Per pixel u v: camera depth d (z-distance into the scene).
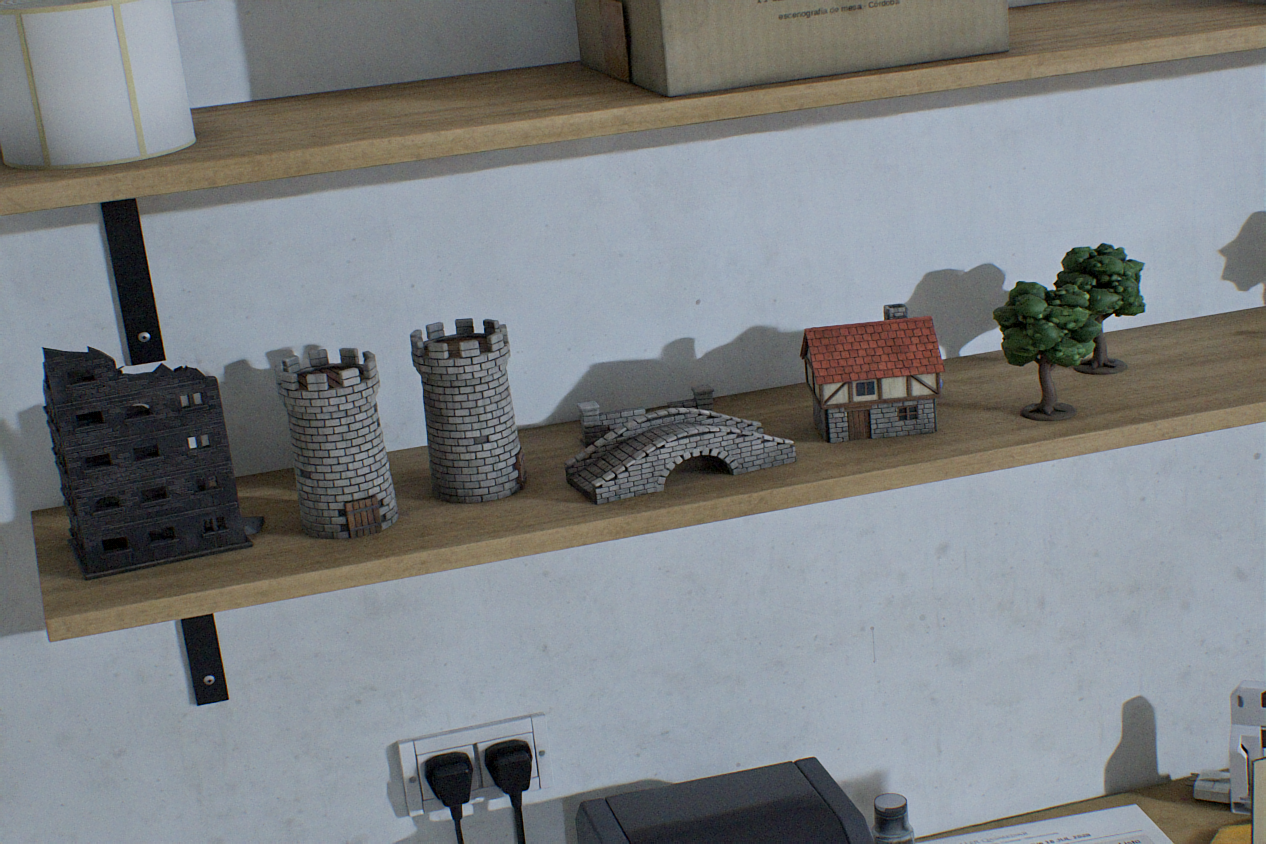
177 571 1.384
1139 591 1.827
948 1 1.387
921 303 1.678
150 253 1.490
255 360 1.536
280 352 1.540
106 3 1.250
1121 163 1.690
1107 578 1.813
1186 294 1.746
